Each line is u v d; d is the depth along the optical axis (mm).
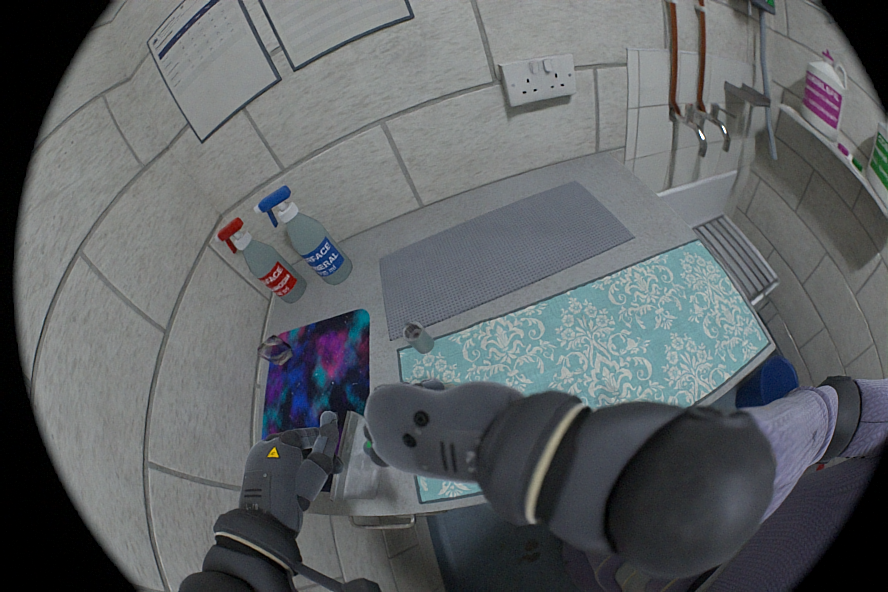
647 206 464
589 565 534
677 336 313
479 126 504
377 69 375
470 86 437
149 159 252
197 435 259
